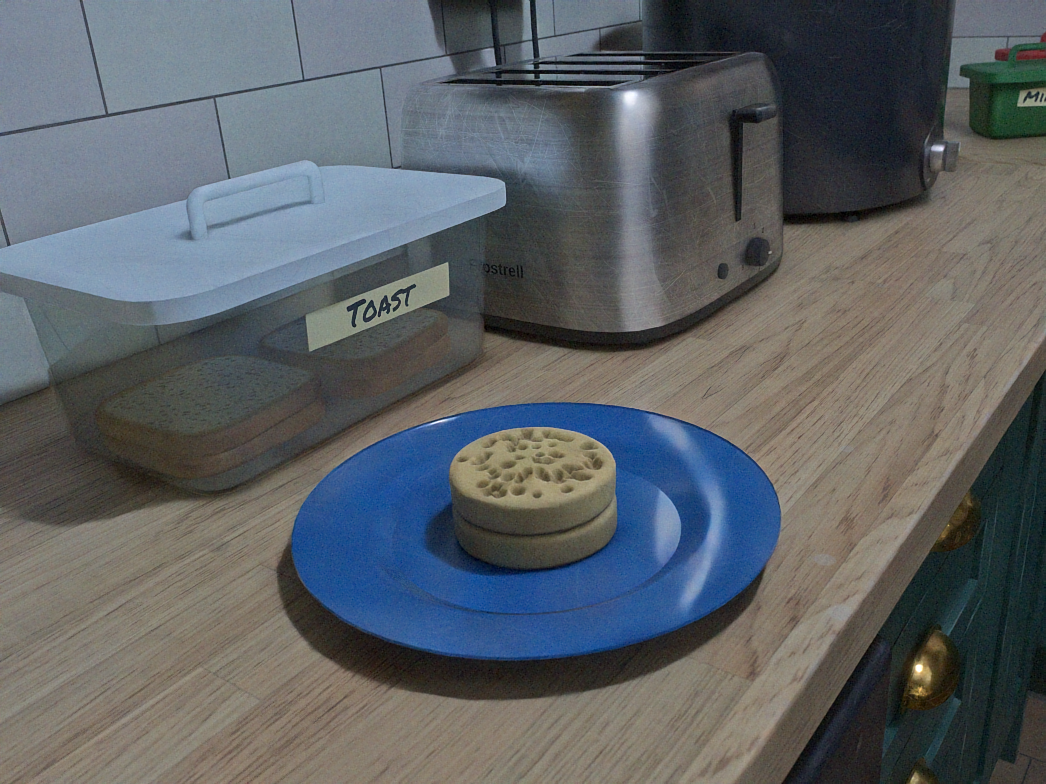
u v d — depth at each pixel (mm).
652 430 590
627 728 390
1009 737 1519
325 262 577
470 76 833
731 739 381
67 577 518
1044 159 1267
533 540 478
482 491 482
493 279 789
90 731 410
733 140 780
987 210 1056
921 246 953
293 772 381
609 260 727
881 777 758
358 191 725
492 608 459
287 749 392
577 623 426
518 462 502
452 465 509
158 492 598
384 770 379
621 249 724
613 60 876
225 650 453
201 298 515
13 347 740
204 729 406
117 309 515
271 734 401
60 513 582
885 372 687
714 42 1011
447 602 461
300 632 462
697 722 391
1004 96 1363
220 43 831
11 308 733
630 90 698
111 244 627
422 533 525
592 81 754
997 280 848
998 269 874
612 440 587
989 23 1792
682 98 719
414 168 807
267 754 391
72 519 575
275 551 528
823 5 954
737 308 828
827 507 531
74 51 734
